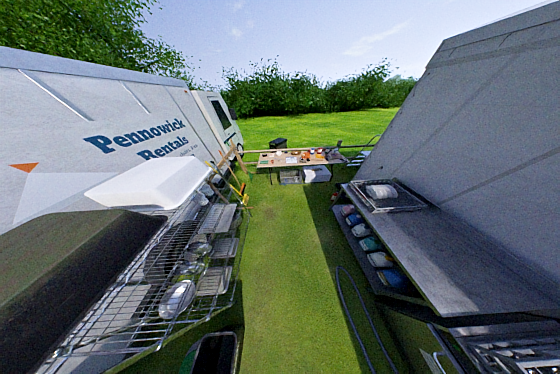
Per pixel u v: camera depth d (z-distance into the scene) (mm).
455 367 566
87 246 373
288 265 1458
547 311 702
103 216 449
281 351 968
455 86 972
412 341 766
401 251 863
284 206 2243
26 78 646
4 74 593
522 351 498
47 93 701
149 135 1229
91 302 359
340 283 1299
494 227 853
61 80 752
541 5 665
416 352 747
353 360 923
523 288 682
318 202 2290
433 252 850
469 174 944
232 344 1003
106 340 827
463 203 988
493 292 673
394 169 1562
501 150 798
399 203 1208
